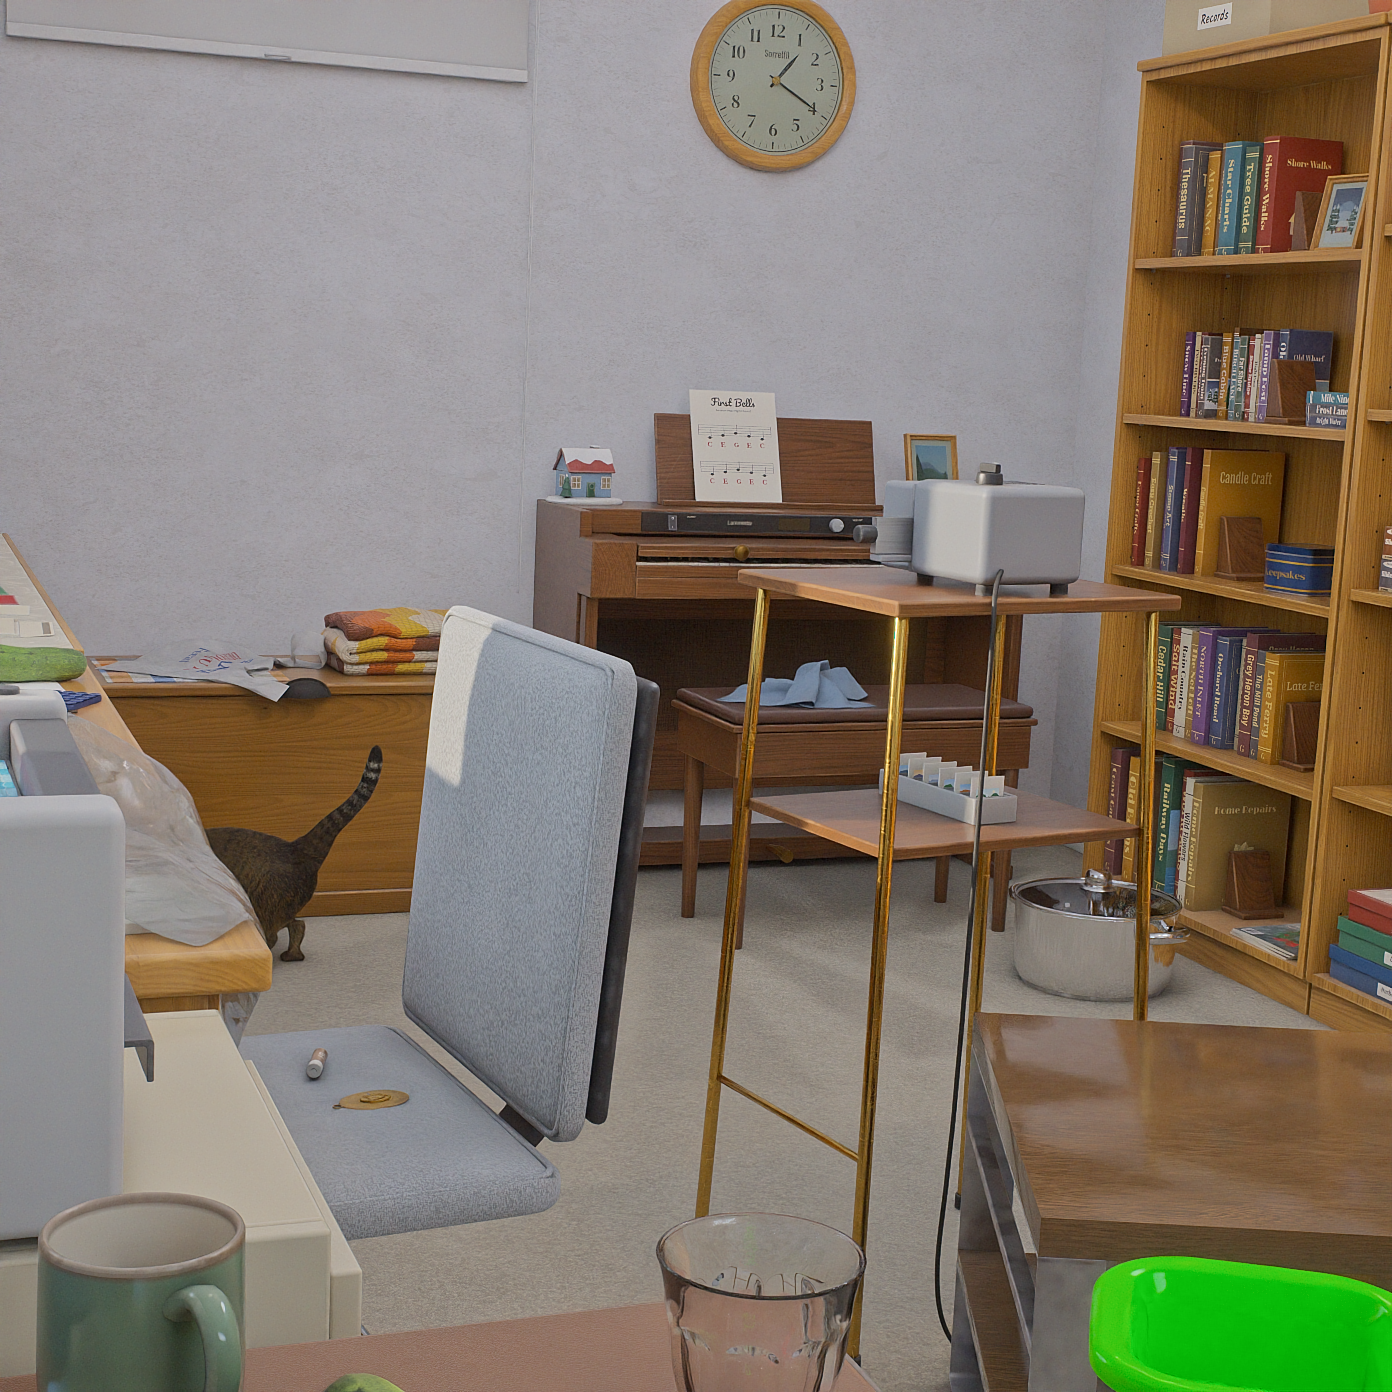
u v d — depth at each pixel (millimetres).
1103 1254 1884
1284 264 4166
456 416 4845
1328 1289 504
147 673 4387
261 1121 1237
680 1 4872
